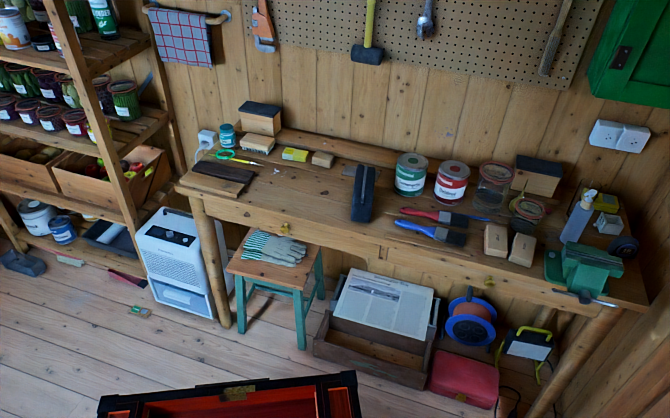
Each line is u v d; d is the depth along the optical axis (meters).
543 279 1.281
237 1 1.598
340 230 1.418
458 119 1.604
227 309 2.050
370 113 1.704
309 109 1.780
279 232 1.569
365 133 1.765
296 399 1.220
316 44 1.576
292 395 1.203
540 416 1.747
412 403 1.885
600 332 1.370
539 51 1.358
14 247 2.477
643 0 1.066
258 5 1.521
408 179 1.495
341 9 1.473
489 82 1.488
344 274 2.332
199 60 1.702
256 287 2.117
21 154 2.134
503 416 1.855
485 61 1.427
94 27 1.783
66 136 1.793
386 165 1.664
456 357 1.956
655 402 1.258
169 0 1.682
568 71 1.366
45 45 1.573
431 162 1.670
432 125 1.651
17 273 2.339
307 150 1.739
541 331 1.834
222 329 2.127
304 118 1.814
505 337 2.145
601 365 1.616
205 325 2.140
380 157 1.684
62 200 2.038
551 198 1.532
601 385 1.579
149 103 2.019
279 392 1.183
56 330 2.091
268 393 1.179
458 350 2.083
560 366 1.560
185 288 2.034
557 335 2.108
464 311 2.012
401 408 1.867
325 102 1.737
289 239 1.919
